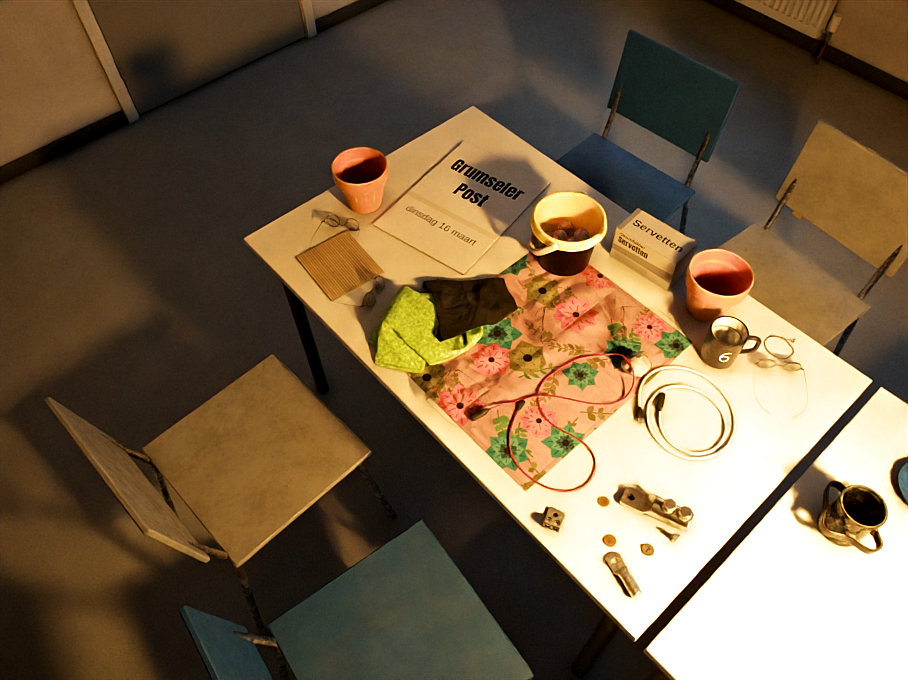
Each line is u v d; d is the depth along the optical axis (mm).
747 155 3077
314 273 1745
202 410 1850
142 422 2351
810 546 1344
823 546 1344
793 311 2015
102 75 3044
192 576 2057
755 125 3192
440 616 1546
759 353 1599
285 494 1713
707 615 1274
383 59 3512
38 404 2395
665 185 2316
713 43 3563
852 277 2676
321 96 3347
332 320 1665
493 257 1773
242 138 3178
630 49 2236
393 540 1645
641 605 1286
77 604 2014
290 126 3222
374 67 3475
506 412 1517
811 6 3281
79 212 2920
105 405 2390
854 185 1939
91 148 3151
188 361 2489
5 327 2583
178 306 2631
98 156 3119
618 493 1410
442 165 1961
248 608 2003
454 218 1844
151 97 3257
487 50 3547
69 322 2593
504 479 1430
